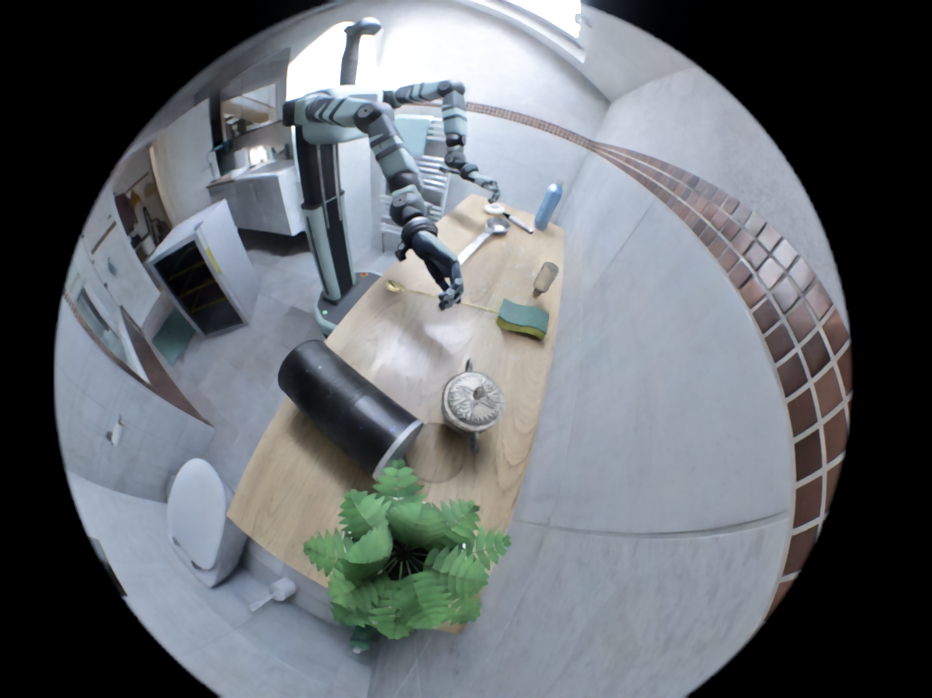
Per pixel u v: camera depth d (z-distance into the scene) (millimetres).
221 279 947
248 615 389
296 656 325
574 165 889
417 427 307
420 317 478
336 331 432
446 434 378
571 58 275
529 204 1210
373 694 245
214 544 442
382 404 289
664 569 76
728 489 63
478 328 488
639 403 180
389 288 491
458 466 358
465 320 492
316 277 1653
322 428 281
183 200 1045
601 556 134
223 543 479
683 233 149
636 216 260
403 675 245
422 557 211
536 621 141
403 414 296
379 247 1904
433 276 392
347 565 129
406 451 353
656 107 141
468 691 109
